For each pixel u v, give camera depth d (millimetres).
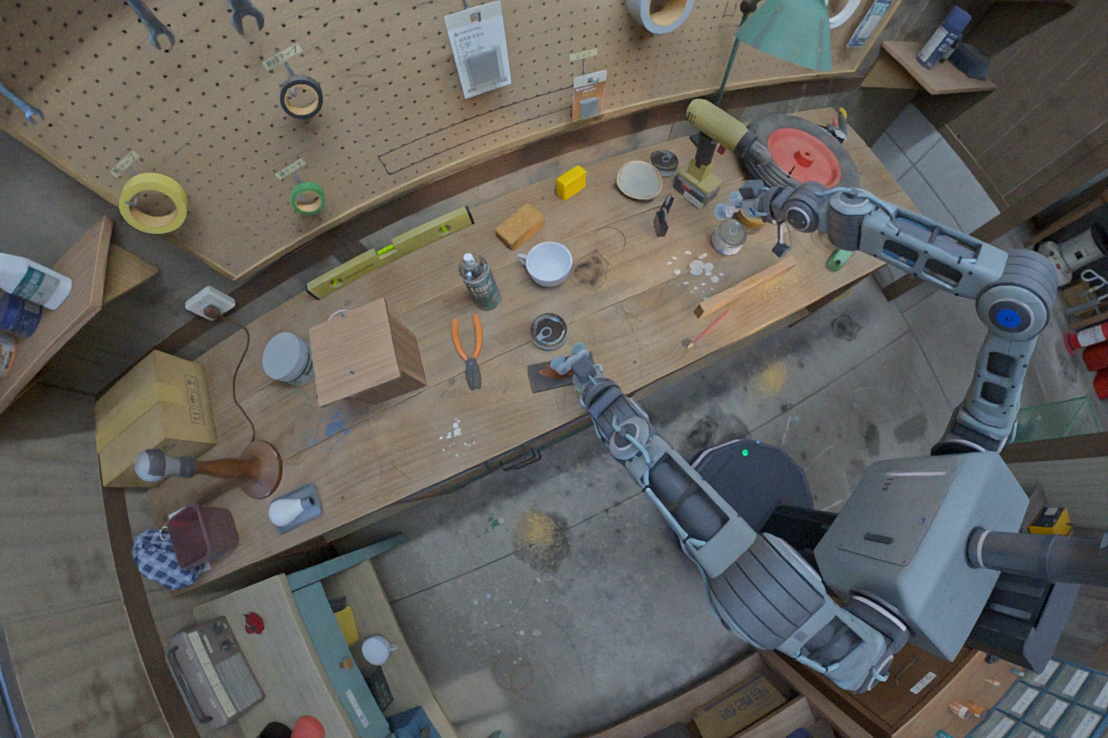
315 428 740
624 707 1302
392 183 649
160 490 695
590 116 681
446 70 486
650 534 1479
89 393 607
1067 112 568
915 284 1518
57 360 473
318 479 715
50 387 496
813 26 329
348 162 555
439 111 553
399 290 814
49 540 395
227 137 389
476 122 610
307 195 567
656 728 1186
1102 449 789
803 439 1566
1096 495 828
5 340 287
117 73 219
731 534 349
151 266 491
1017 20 550
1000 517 393
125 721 365
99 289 338
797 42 346
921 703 622
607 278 819
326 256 766
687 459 1550
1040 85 606
